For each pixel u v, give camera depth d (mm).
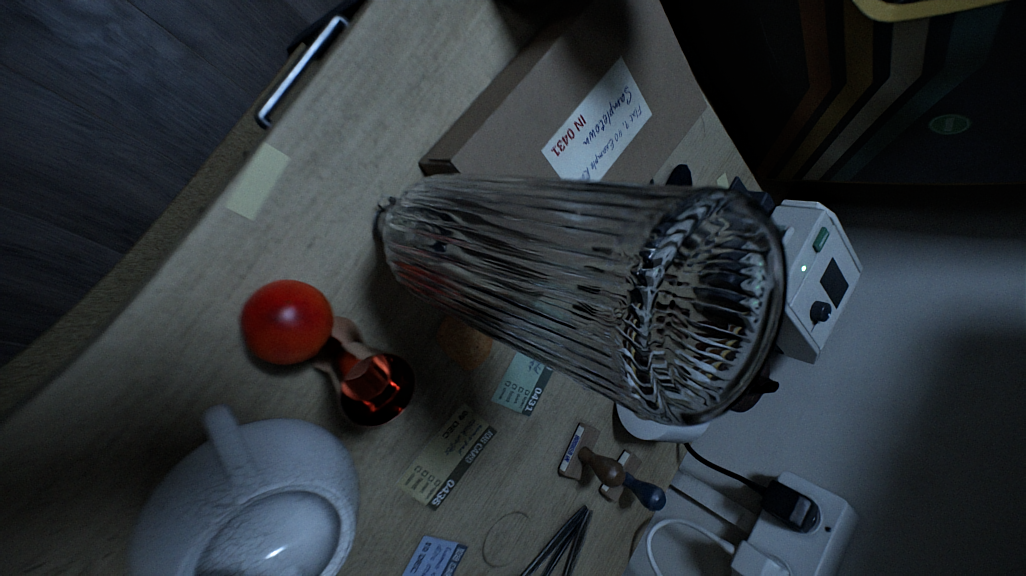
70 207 982
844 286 609
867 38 509
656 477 693
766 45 573
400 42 399
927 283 667
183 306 354
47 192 966
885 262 712
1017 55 474
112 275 913
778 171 747
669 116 489
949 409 589
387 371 371
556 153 424
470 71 435
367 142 400
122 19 977
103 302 914
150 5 991
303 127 373
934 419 592
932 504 559
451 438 494
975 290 635
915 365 628
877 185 779
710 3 566
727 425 729
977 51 480
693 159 612
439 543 509
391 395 360
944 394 598
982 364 595
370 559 472
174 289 349
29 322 989
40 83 945
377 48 391
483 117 393
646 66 461
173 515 321
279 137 366
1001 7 451
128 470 357
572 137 430
